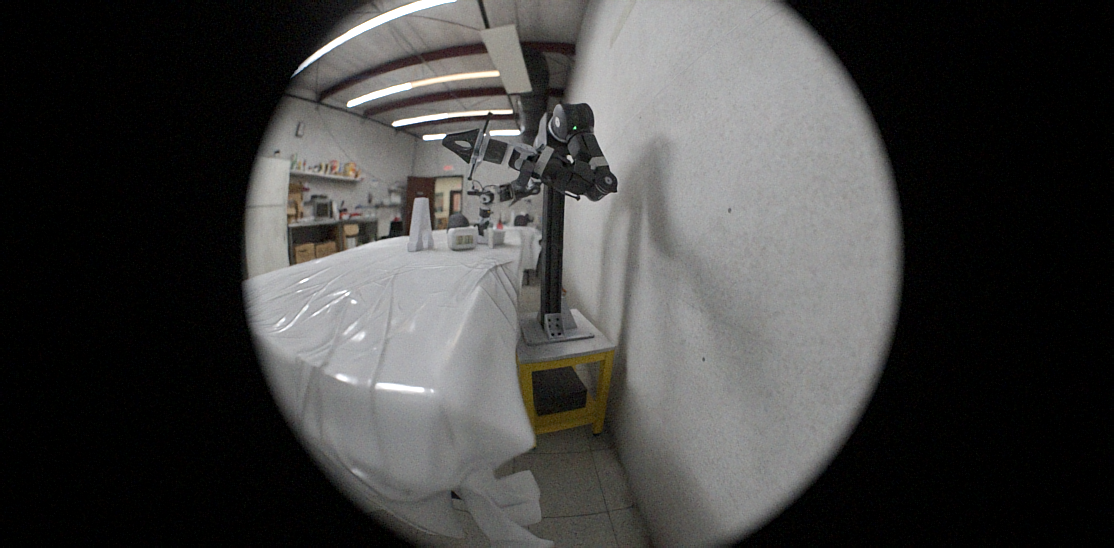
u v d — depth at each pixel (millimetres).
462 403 148
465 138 466
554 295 833
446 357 197
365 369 146
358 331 217
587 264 1494
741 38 205
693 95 386
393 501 81
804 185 183
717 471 247
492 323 314
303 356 108
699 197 417
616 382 853
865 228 101
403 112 3875
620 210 893
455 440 123
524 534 133
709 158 374
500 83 3394
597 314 1208
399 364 175
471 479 137
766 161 242
